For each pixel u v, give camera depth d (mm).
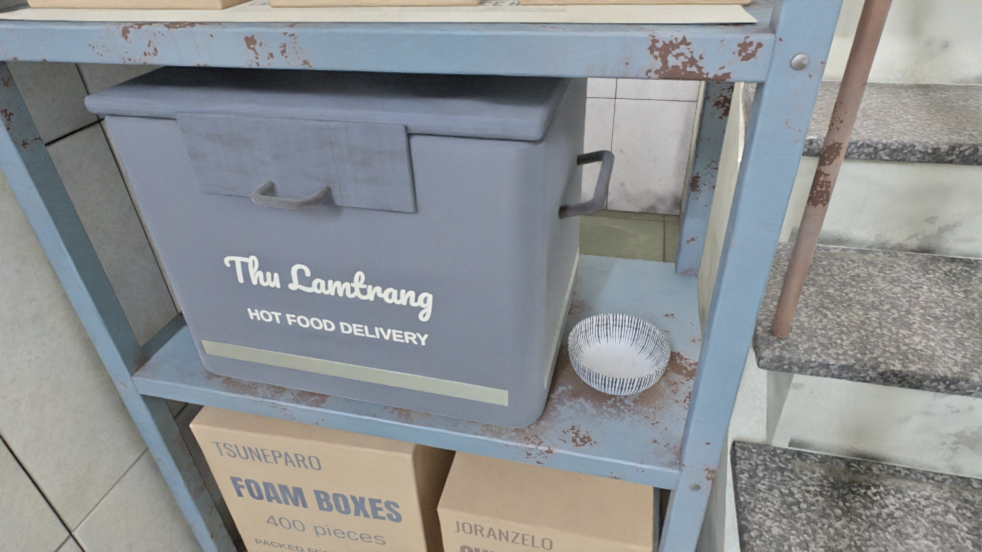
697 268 791
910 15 921
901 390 711
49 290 624
